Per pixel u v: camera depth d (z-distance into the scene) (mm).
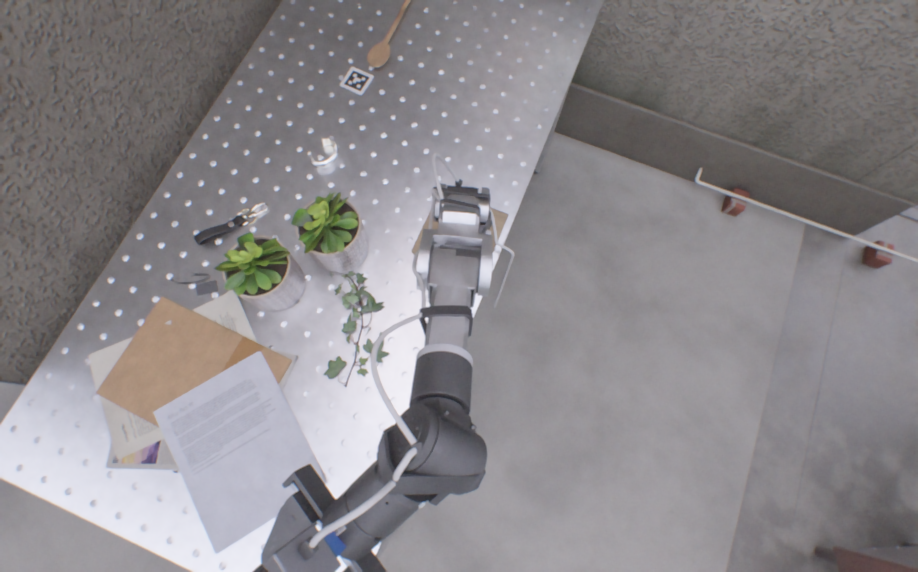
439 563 1503
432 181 1015
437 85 1086
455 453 394
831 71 1309
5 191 811
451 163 1028
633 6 1366
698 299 1761
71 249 972
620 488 1572
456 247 589
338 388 889
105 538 1515
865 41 1208
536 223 1843
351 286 930
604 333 1721
